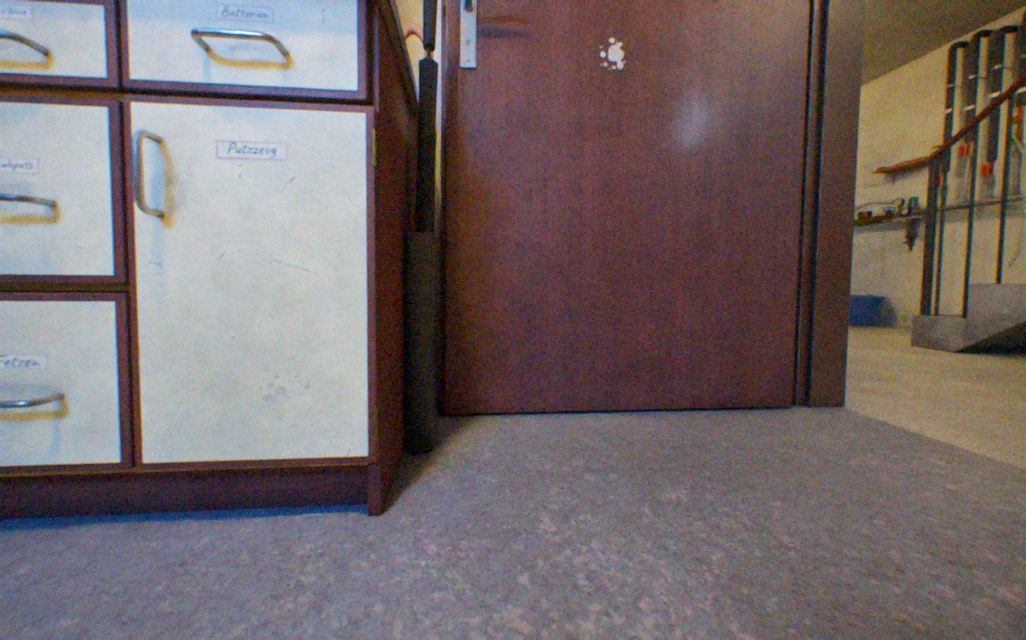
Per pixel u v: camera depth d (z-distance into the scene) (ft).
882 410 3.475
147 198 1.643
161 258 1.659
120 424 1.681
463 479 2.209
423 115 2.545
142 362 1.671
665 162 3.269
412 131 2.859
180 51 1.628
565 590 1.424
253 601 1.363
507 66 3.113
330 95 1.696
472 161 3.123
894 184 10.214
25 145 1.592
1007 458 2.539
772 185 3.365
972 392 4.080
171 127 1.638
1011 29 7.946
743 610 1.345
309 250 1.712
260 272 1.698
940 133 9.228
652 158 3.257
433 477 2.228
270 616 1.304
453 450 2.582
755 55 3.296
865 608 1.358
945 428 3.056
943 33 8.728
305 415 1.744
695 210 3.312
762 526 1.808
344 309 1.738
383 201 1.873
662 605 1.362
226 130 1.659
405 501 1.985
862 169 11.042
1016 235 7.944
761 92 3.317
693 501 2.009
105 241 1.636
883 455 2.566
